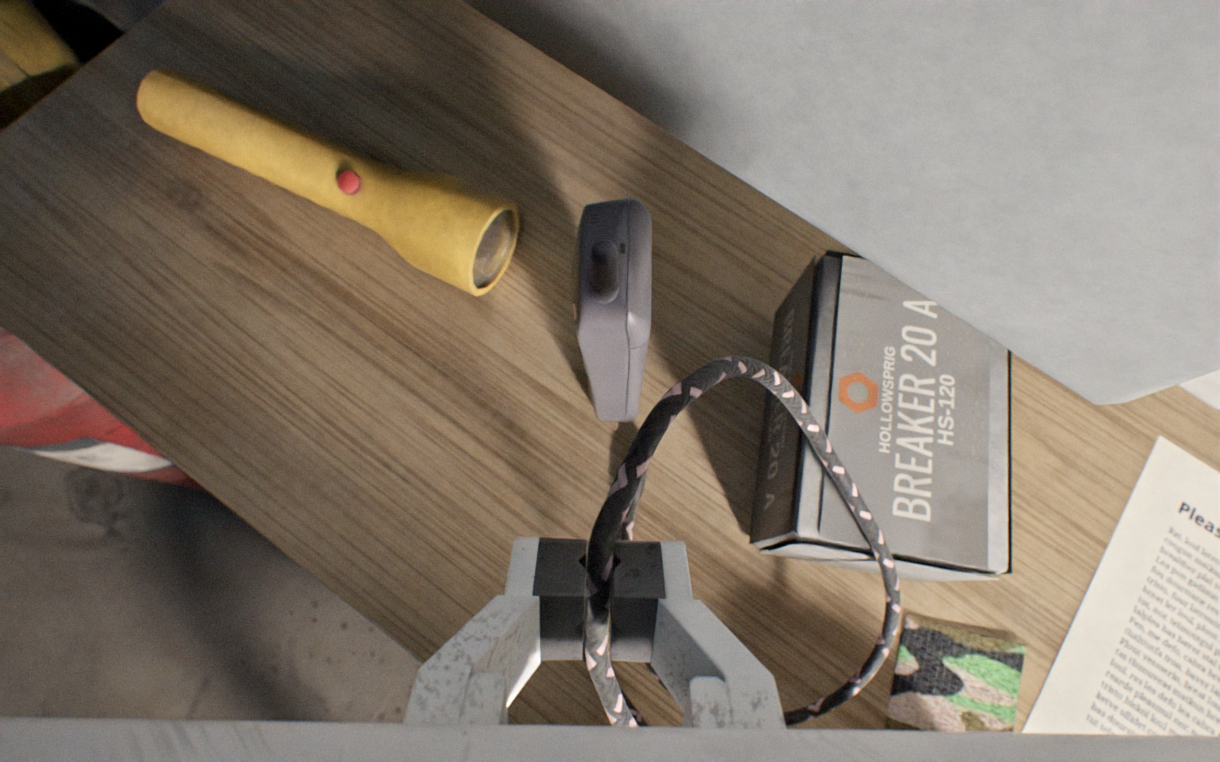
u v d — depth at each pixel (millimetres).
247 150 292
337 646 1084
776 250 324
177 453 279
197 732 86
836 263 255
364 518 276
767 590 277
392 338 299
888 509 228
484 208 272
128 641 1068
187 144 322
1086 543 290
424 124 333
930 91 133
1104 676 274
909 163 150
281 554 1120
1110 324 152
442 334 301
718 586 276
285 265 306
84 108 324
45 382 641
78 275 299
